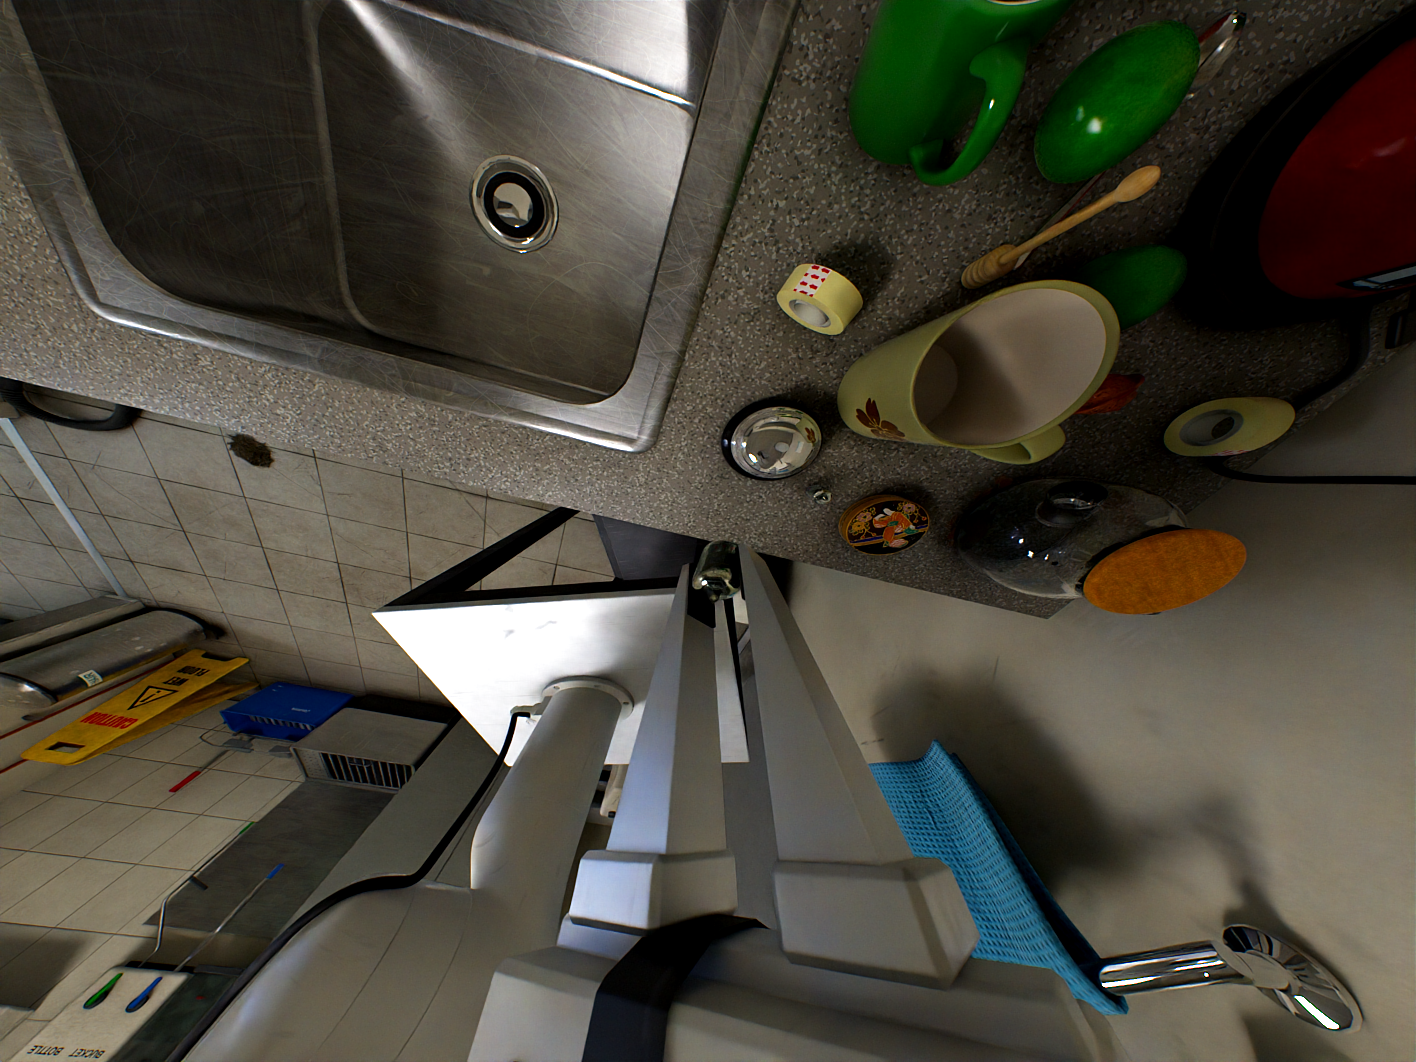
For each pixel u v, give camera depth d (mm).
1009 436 202
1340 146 174
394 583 1549
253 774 1804
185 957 1270
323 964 191
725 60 197
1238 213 209
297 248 348
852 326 264
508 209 353
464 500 1310
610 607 383
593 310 398
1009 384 230
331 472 1270
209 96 268
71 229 250
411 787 1594
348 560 1489
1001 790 406
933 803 392
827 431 306
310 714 1856
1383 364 263
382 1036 187
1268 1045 220
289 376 300
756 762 1124
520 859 277
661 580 407
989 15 135
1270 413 241
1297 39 187
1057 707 387
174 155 265
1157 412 287
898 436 235
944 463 317
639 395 294
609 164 335
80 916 1295
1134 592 242
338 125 328
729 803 1191
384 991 194
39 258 262
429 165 340
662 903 61
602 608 385
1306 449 294
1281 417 240
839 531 354
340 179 348
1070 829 340
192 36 252
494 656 436
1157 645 333
